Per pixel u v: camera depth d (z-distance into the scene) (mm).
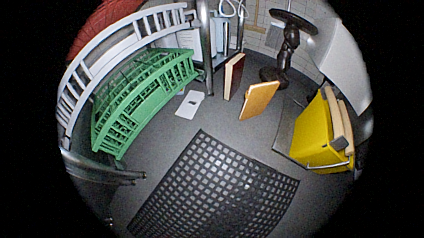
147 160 334
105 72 97
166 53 497
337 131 101
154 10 101
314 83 497
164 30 168
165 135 404
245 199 241
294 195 203
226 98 493
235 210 217
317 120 207
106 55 80
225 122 432
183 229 163
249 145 369
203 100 508
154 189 260
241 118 407
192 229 168
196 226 179
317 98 237
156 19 127
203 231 162
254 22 448
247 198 242
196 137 387
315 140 183
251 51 712
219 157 349
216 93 532
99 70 81
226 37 358
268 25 433
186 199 247
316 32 133
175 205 227
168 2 330
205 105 489
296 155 267
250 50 709
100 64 77
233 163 333
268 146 358
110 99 229
